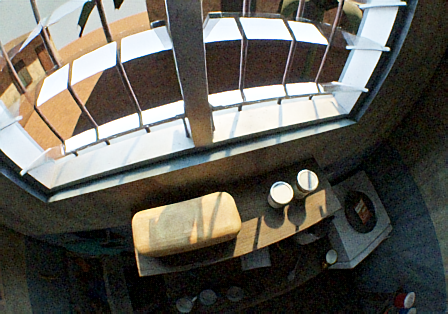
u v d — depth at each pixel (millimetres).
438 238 342
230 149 363
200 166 352
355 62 329
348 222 843
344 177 1272
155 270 326
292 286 670
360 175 1035
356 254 715
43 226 362
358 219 842
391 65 243
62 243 430
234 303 632
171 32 151
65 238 534
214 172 393
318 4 1825
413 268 488
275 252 789
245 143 372
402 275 574
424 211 508
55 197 274
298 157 487
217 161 357
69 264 645
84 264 753
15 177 164
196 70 205
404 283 522
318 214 410
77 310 441
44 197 260
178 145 344
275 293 655
